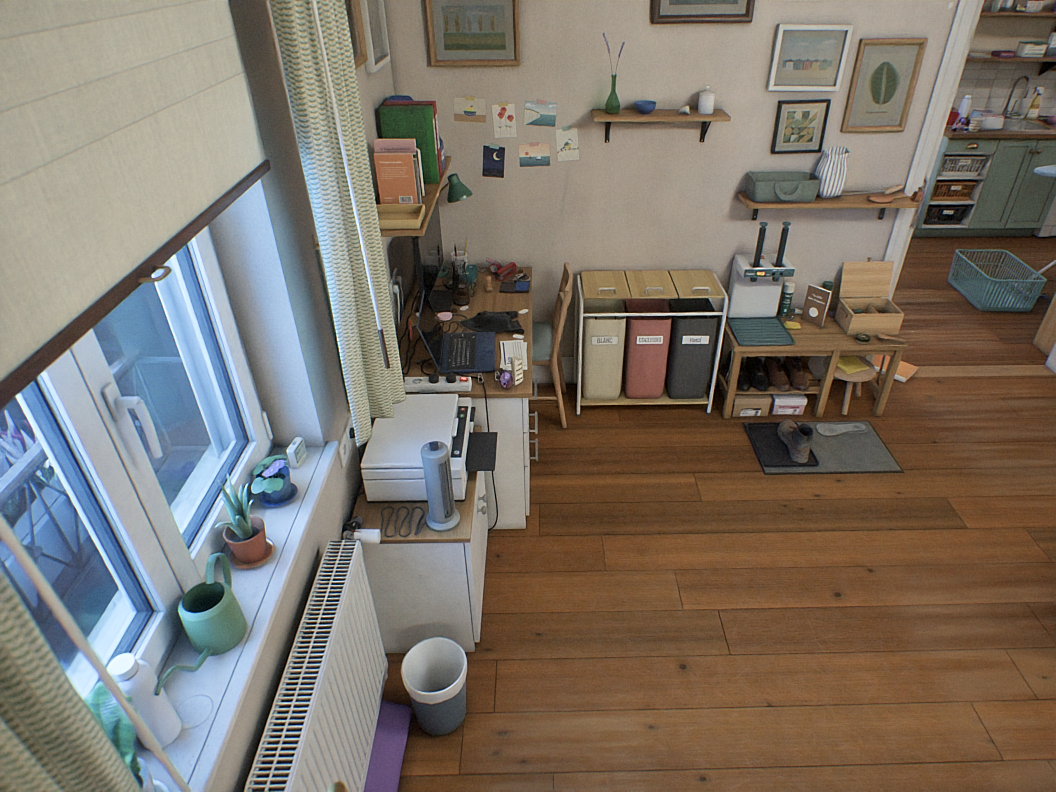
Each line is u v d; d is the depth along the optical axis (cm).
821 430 359.5
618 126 321.3
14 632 59.1
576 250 356.0
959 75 315.4
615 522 305.0
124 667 116.4
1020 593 271.7
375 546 217.4
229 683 138.0
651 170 333.3
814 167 334.2
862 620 261.1
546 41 300.2
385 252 287.5
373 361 195.4
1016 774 212.6
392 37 297.8
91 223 94.1
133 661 117.4
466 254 346.9
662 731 224.6
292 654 163.4
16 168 80.6
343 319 175.1
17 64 81.0
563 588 274.1
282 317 177.7
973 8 295.4
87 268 93.1
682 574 280.1
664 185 337.6
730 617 262.4
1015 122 579.1
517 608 265.9
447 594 231.3
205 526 159.4
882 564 284.5
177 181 117.0
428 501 214.9
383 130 272.8
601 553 289.7
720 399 386.2
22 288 81.2
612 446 350.5
